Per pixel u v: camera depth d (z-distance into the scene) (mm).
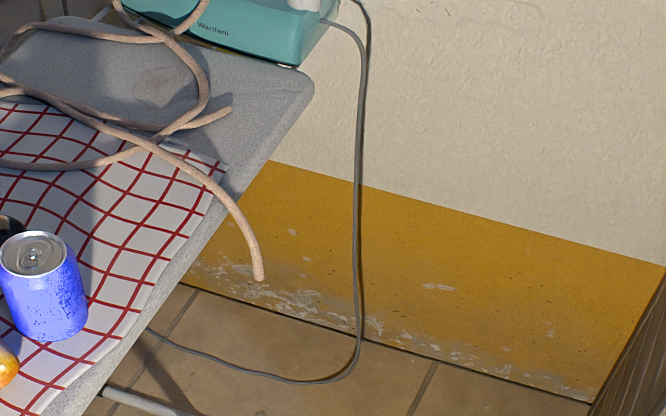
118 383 1905
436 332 1872
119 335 982
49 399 930
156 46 1288
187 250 1061
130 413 1859
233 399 1881
